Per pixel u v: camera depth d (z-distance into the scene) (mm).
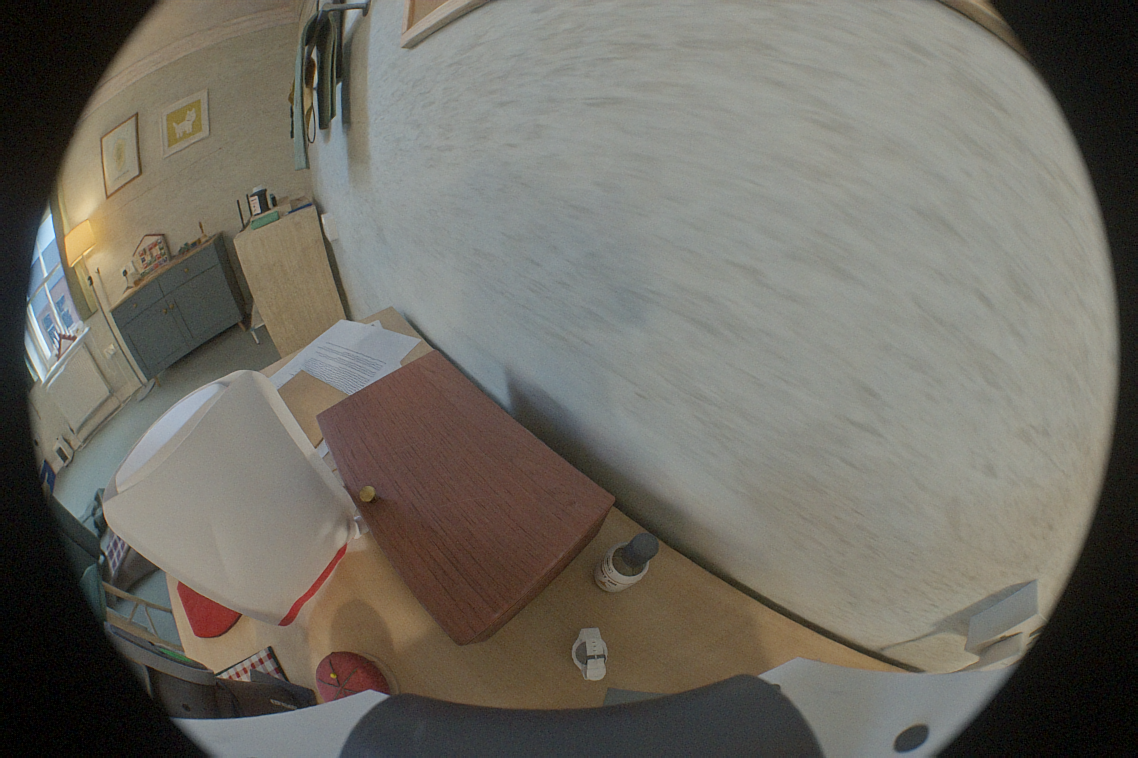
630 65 112
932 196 54
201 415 73
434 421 245
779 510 169
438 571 152
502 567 161
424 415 248
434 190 285
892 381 95
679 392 192
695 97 104
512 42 140
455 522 181
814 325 117
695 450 203
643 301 181
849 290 99
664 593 214
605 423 260
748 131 98
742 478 183
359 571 194
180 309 944
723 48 81
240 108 833
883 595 111
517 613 191
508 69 155
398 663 137
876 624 116
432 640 163
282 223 799
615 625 192
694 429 196
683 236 145
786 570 182
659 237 155
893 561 105
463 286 326
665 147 127
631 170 145
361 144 395
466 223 270
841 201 85
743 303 139
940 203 52
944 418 74
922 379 82
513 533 181
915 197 60
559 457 232
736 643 168
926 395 81
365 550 212
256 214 770
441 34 169
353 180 497
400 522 173
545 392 304
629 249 171
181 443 58
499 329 312
